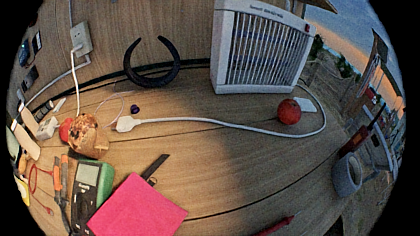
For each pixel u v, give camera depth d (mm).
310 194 150
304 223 114
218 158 210
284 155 212
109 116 261
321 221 103
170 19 310
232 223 136
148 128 245
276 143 232
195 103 301
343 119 1531
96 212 91
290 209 140
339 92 2396
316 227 99
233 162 205
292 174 184
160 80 335
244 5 162
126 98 309
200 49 418
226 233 125
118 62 364
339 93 2342
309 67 3280
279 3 288
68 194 109
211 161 206
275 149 222
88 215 83
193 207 153
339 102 1961
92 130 151
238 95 331
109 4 191
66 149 176
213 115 277
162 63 483
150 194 146
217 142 232
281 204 149
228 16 181
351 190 95
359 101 1289
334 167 171
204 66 431
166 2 260
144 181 157
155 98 310
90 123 151
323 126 259
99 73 361
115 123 248
